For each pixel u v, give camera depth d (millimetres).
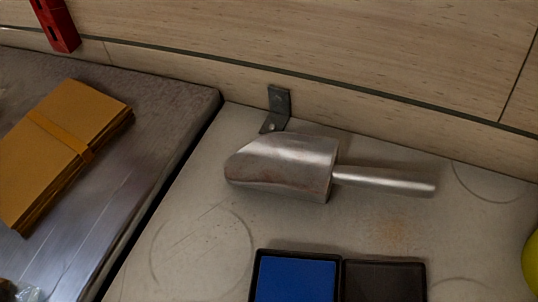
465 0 262
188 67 451
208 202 382
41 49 550
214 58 425
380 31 317
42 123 420
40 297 309
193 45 420
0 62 549
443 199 362
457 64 308
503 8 252
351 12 314
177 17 396
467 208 353
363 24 319
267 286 311
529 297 292
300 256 329
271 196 381
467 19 273
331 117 421
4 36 566
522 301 291
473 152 372
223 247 352
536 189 357
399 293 307
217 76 443
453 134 367
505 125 332
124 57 484
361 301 307
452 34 289
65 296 309
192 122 423
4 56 558
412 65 329
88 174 390
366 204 367
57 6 433
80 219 357
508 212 345
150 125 425
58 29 447
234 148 421
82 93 445
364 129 414
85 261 329
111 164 395
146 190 373
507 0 246
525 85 290
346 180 355
